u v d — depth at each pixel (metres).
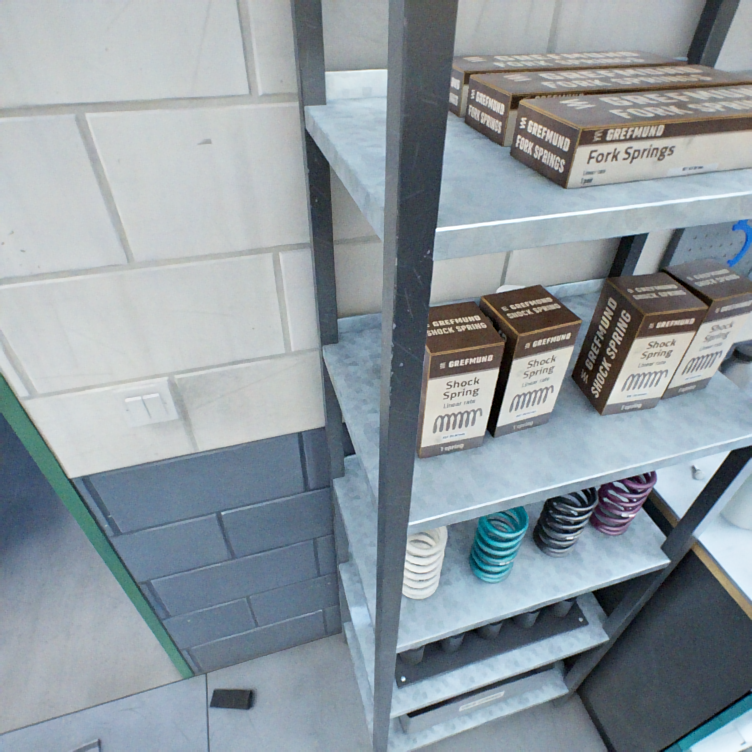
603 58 0.601
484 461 0.644
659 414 0.714
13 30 0.506
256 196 0.682
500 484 0.617
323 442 1.039
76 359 0.758
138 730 1.449
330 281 0.753
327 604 1.512
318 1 0.531
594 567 0.917
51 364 0.752
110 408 0.833
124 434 0.876
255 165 0.656
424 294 0.369
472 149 0.472
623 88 0.476
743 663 0.900
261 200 0.687
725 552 0.922
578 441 0.672
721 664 0.950
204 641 1.436
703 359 0.703
